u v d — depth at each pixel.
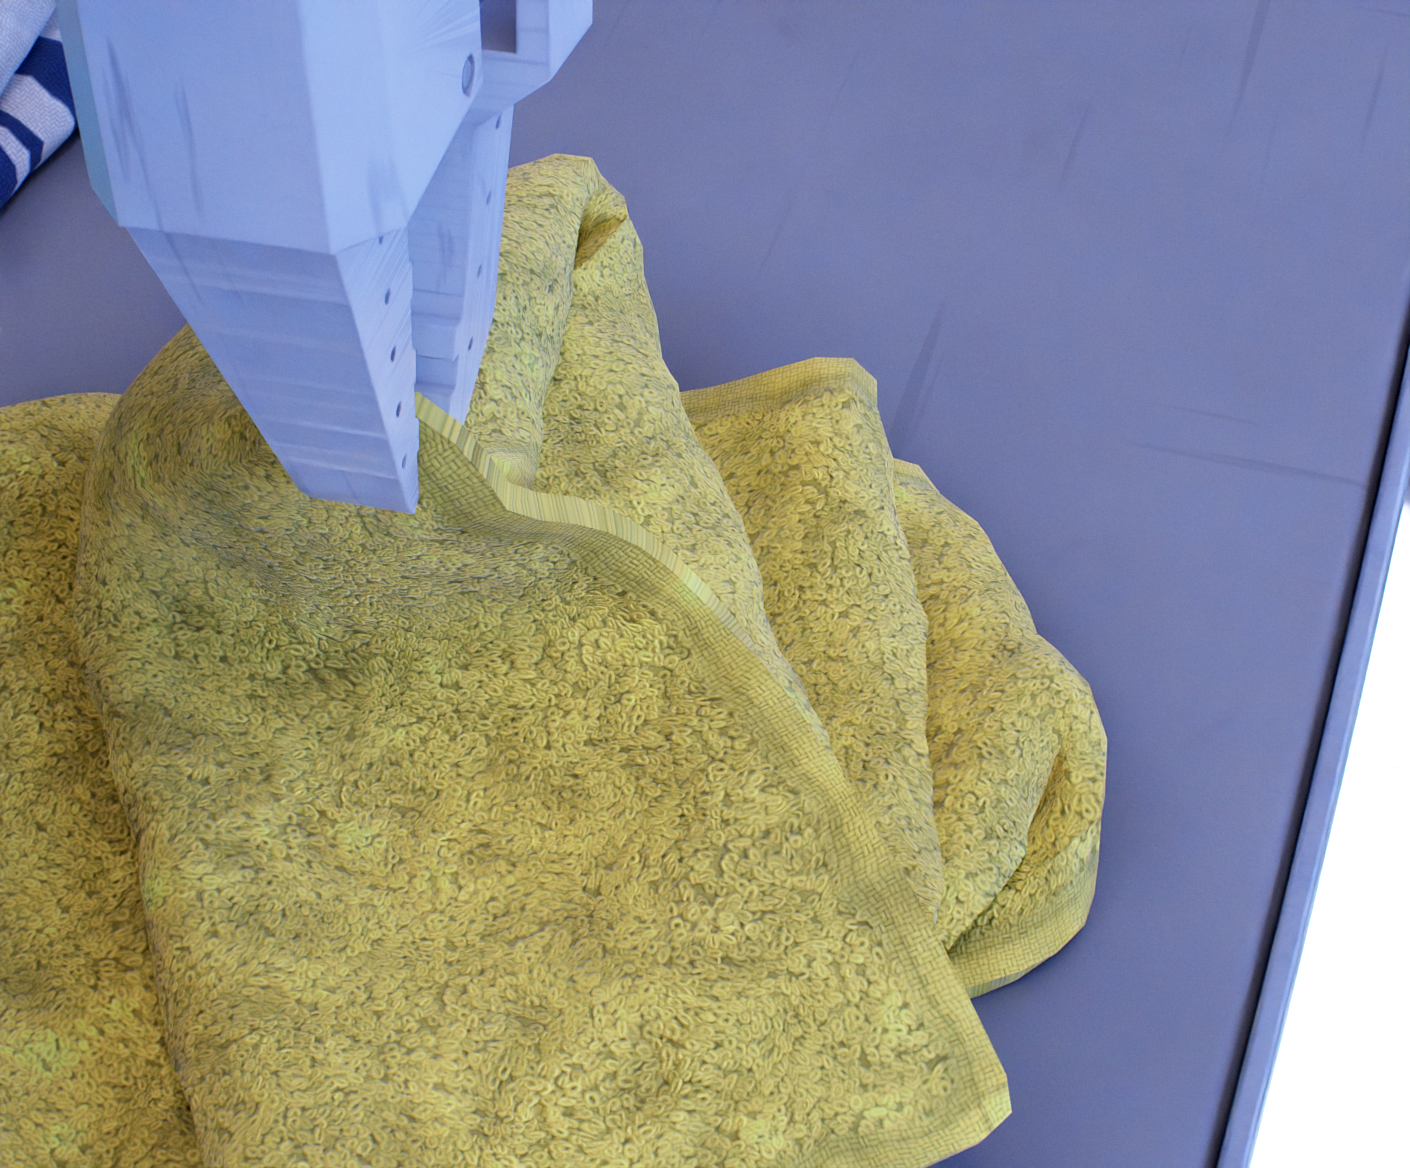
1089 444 0.463
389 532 0.371
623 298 0.442
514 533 0.369
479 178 0.348
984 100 0.520
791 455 0.436
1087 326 0.481
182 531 0.392
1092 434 0.465
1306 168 0.504
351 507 0.368
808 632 0.417
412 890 0.377
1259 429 0.464
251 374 0.331
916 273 0.491
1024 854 0.396
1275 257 0.490
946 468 0.461
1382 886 1.536
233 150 0.291
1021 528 0.452
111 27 0.283
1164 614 0.440
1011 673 0.408
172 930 0.374
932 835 0.391
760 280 0.491
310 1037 0.359
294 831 0.383
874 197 0.504
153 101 0.289
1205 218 0.497
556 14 0.330
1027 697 0.405
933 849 0.389
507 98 0.335
